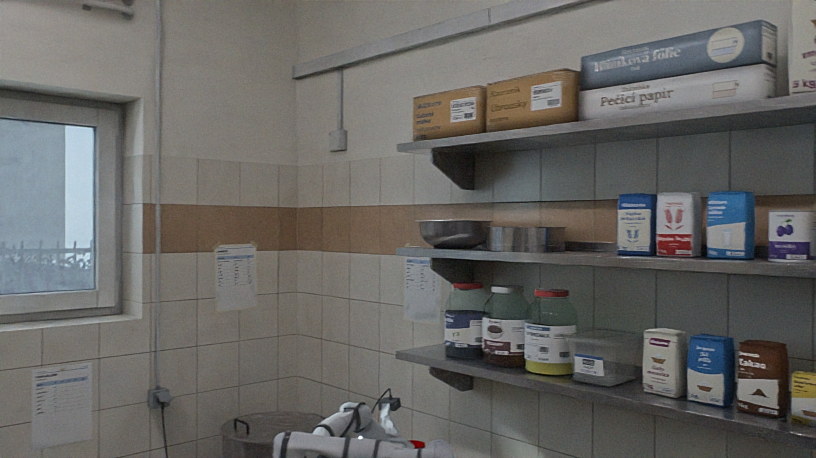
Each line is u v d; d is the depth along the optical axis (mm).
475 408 2467
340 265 3047
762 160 1755
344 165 3024
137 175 2814
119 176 2912
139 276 2800
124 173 2916
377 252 2862
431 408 2631
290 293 3272
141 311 2786
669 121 1656
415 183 2694
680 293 1913
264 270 3173
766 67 1601
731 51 1629
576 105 1945
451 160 2378
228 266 3046
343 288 3031
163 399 2746
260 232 3156
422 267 2665
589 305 2125
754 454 1771
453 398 2546
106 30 2679
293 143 3279
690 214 1721
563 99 1912
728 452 1818
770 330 1742
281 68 3228
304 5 3254
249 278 3118
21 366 2484
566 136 1938
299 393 3283
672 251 1752
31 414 2508
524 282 2307
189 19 2913
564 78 1911
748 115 1555
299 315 3282
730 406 1668
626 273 2033
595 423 2110
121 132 2915
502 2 2379
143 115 2780
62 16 2569
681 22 1914
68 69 2586
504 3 2323
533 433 2281
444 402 2580
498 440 2390
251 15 3116
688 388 1718
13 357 2466
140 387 2782
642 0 1999
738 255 1635
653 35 1975
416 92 2695
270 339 3199
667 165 1940
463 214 2508
